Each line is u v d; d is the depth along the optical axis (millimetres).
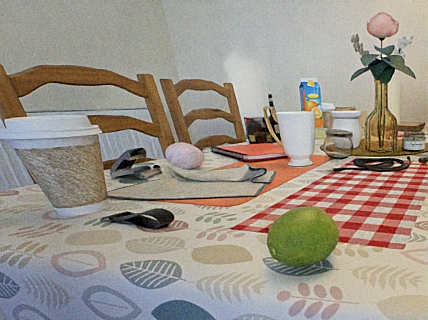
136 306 290
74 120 392
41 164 381
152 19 1815
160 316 286
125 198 486
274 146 924
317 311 242
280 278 273
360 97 1716
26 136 361
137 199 481
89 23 1533
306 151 692
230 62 1868
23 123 362
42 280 315
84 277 298
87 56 1541
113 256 311
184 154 663
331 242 280
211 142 1453
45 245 334
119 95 1697
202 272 283
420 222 401
